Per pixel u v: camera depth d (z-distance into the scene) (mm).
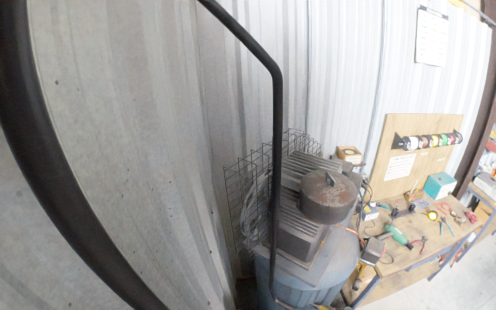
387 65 932
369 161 1243
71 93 136
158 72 376
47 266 90
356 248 736
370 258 698
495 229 1442
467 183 1339
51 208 60
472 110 1103
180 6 546
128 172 243
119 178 219
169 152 348
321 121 1070
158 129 309
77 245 71
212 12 277
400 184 1339
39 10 82
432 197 1283
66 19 113
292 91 949
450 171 1416
